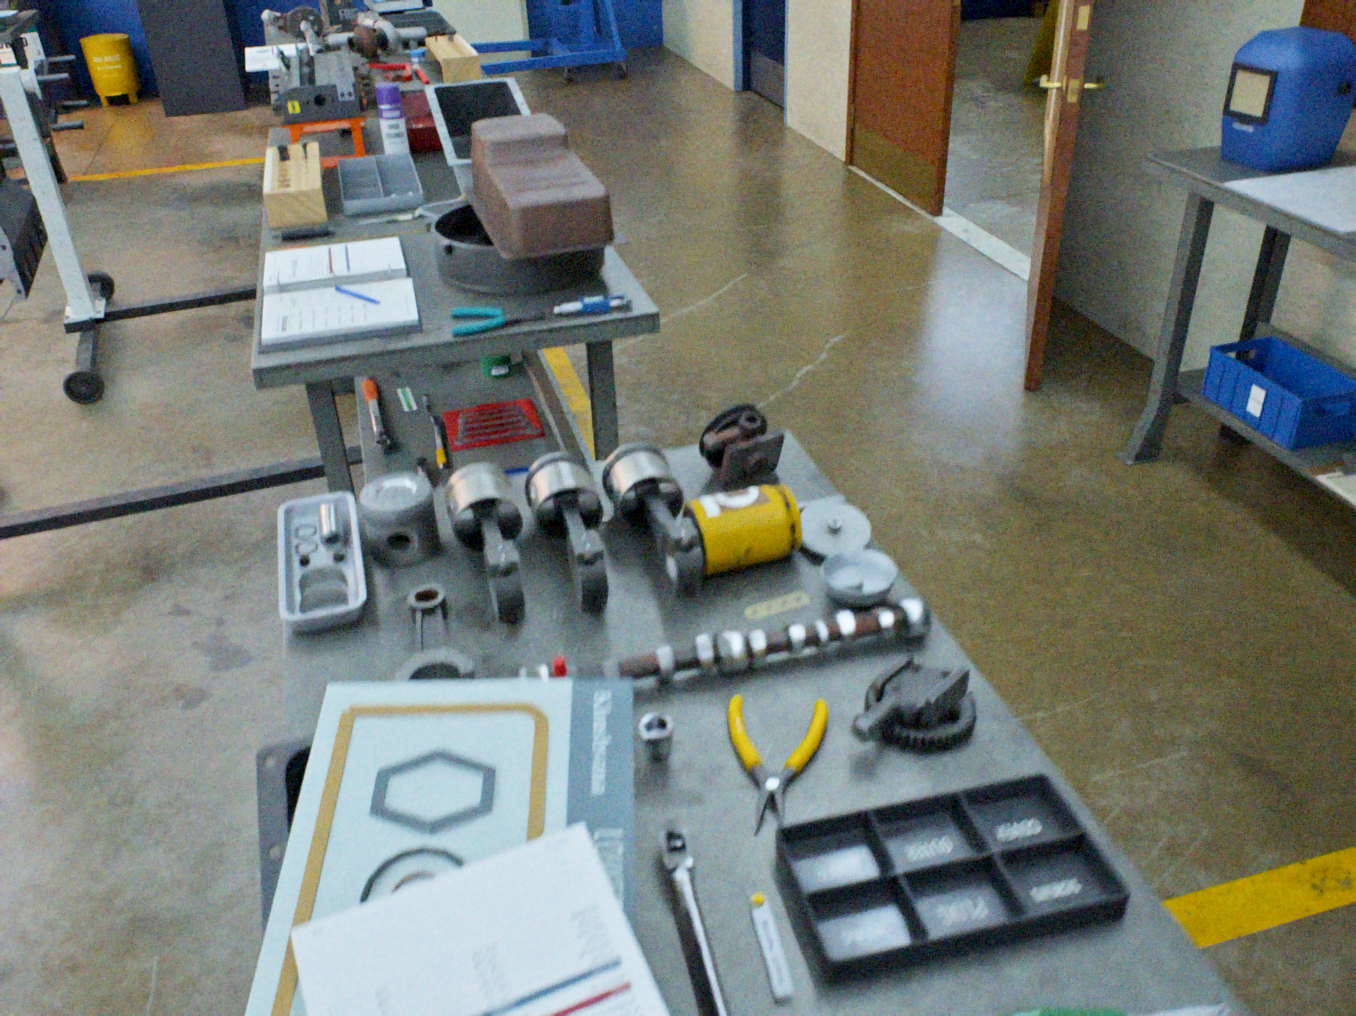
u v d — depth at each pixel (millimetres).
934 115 5023
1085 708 2430
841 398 3698
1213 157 2923
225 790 2307
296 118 3045
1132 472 3246
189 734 2451
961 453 3370
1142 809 2187
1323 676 2491
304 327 2123
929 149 5120
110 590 2915
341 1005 761
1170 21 3509
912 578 2847
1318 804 2184
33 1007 1901
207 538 3109
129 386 3951
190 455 3513
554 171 2294
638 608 1382
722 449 1659
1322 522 3000
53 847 2194
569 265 2283
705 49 7983
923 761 1150
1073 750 2326
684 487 1619
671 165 6078
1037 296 3524
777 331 4172
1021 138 6310
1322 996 1842
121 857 2168
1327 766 2266
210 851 2173
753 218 5282
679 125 6804
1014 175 5724
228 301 4321
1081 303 4209
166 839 2202
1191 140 3510
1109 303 4047
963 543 2971
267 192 2649
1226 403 3031
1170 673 2515
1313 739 2330
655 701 1239
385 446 2955
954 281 4534
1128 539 2962
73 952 1990
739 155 6202
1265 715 2394
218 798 2289
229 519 3189
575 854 849
